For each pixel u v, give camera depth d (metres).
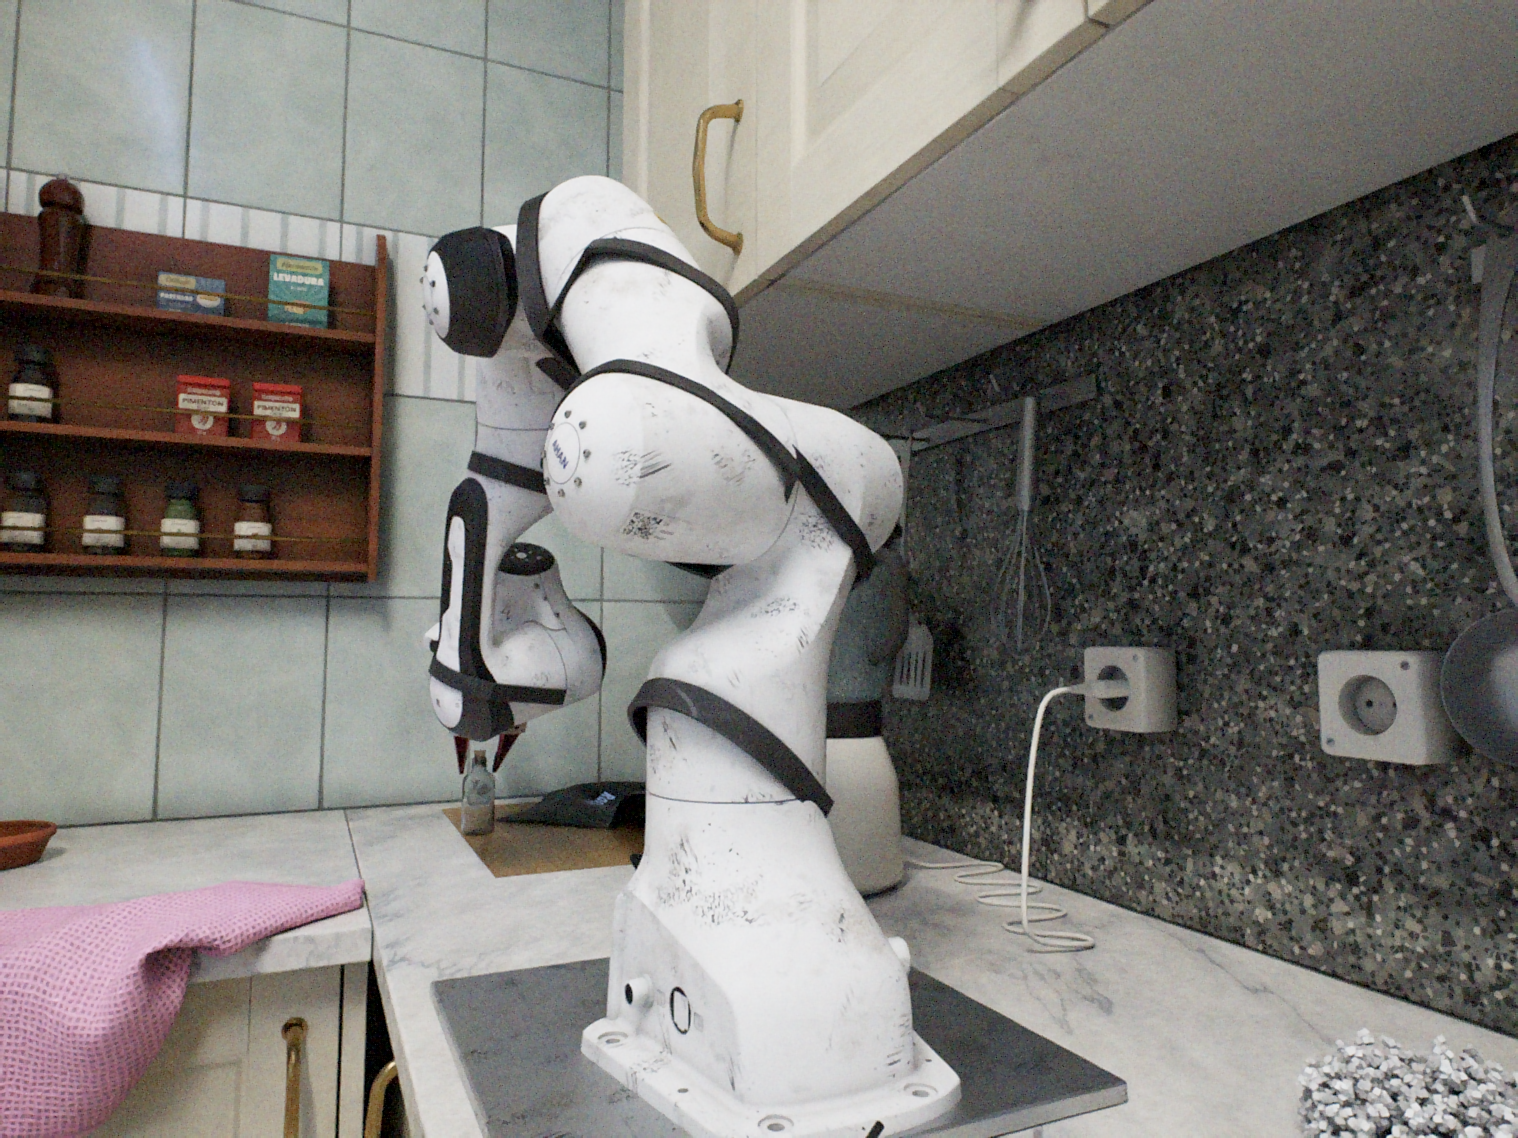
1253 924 0.783
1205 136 0.629
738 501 0.562
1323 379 0.745
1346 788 0.717
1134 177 0.686
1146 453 0.900
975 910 0.894
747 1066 0.476
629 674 1.598
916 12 0.667
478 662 0.942
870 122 0.709
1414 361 0.684
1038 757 1.017
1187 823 0.844
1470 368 0.651
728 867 0.546
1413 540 0.680
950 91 0.620
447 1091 0.539
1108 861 0.924
